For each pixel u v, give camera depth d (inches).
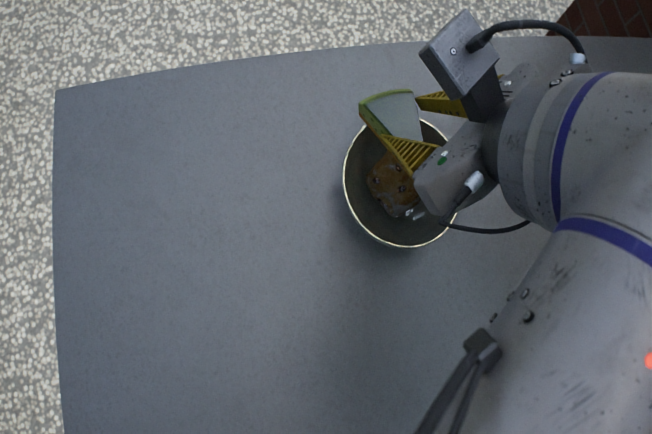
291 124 24.24
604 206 6.69
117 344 20.78
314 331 21.84
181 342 21.12
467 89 11.30
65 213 21.97
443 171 12.56
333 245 22.91
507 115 10.35
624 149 6.97
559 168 8.55
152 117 23.61
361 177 23.00
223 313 21.63
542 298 6.76
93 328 20.83
